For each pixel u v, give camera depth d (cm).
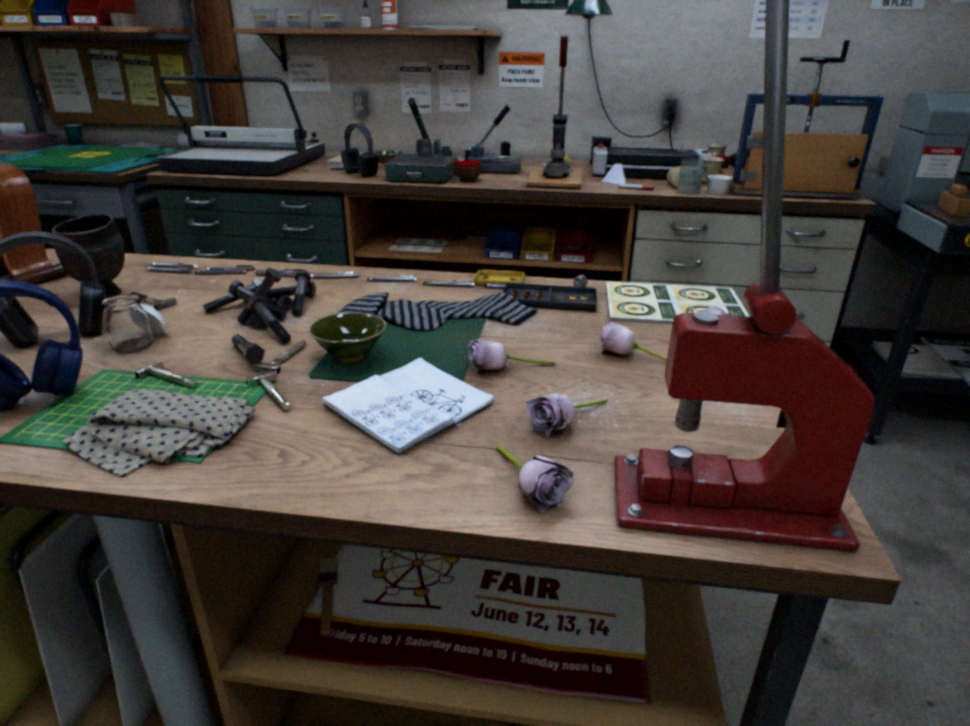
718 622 170.5
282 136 265.3
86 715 131.7
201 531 94.9
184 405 89.5
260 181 245.6
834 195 221.5
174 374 102.3
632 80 277.5
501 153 290.0
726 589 180.9
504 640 109.5
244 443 87.6
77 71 306.5
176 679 112.7
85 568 120.7
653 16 265.7
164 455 82.3
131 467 81.7
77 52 302.5
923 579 185.0
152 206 281.1
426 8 276.8
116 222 344.9
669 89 276.9
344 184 241.3
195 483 79.6
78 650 126.6
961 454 242.3
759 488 72.7
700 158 247.1
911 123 221.9
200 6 288.4
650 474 73.7
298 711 133.0
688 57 270.5
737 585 69.8
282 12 286.0
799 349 64.7
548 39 275.2
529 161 288.2
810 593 68.8
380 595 118.3
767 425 93.2
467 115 293.9
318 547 129.4
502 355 105.4
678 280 240.9
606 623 113.0
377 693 100.6
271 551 119.0
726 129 280.7
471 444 88.0
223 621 103.4
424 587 120.1
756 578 69.0
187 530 91.3
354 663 105.2
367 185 240.2
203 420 86.5
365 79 293.5
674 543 70.9
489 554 73.1
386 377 102.3
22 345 113.4
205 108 301.9
